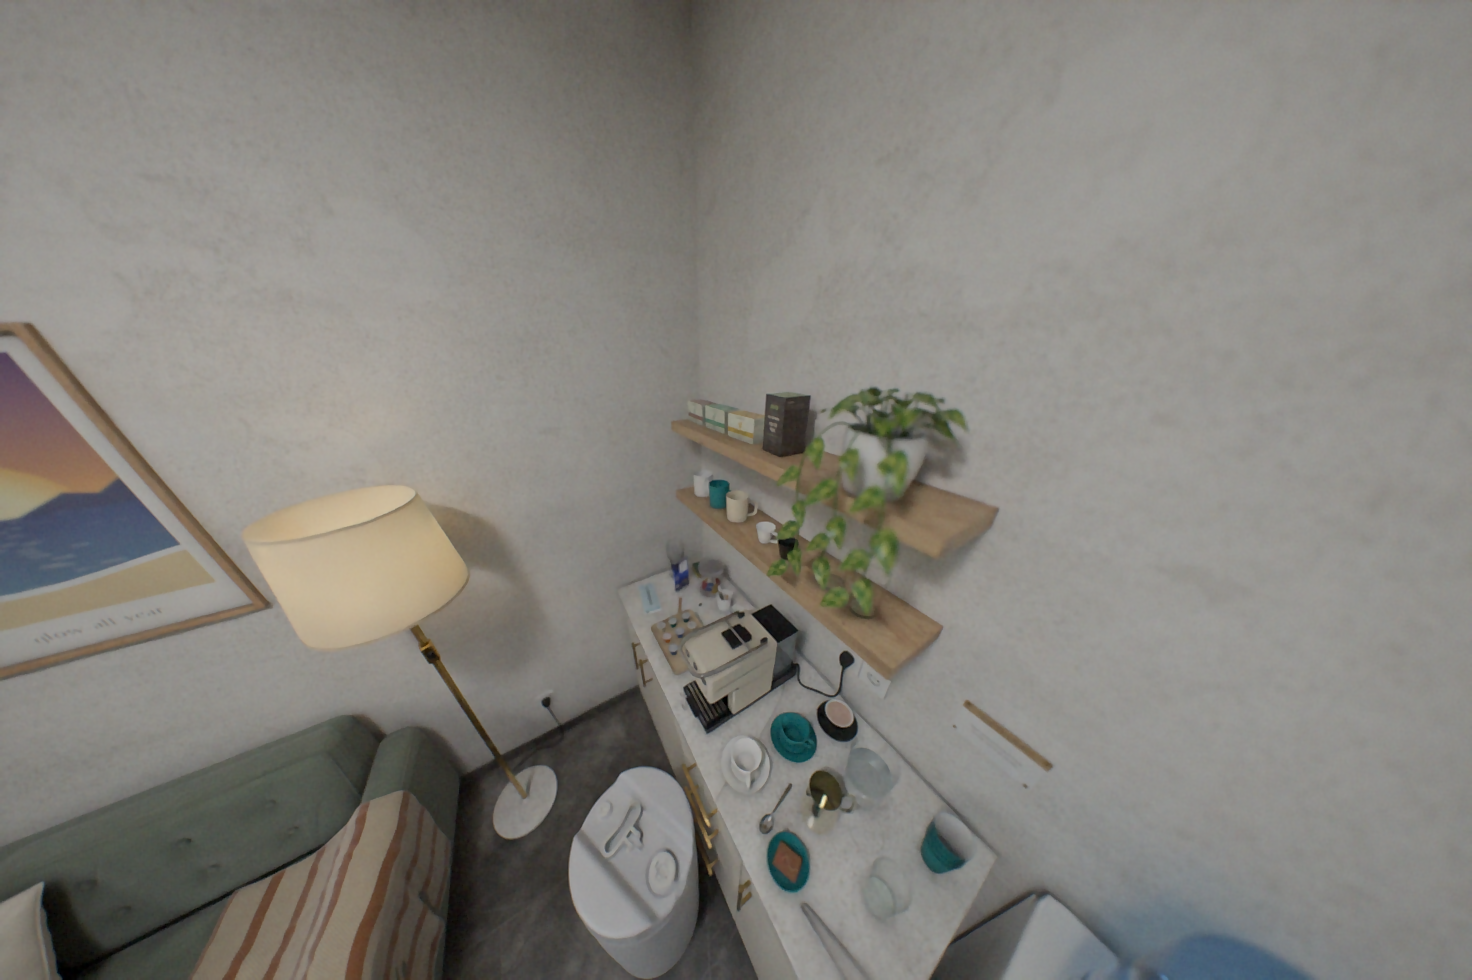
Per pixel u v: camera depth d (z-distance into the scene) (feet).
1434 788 0.958
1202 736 1.356
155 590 2.523
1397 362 0.873
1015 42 1.324
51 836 2.524
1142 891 1.646
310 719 3.496
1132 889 1.681
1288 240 0.962
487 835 4.423
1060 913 1.836
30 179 1.678
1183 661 1.356
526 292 3.050
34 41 1.543
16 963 2.155
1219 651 1.268
